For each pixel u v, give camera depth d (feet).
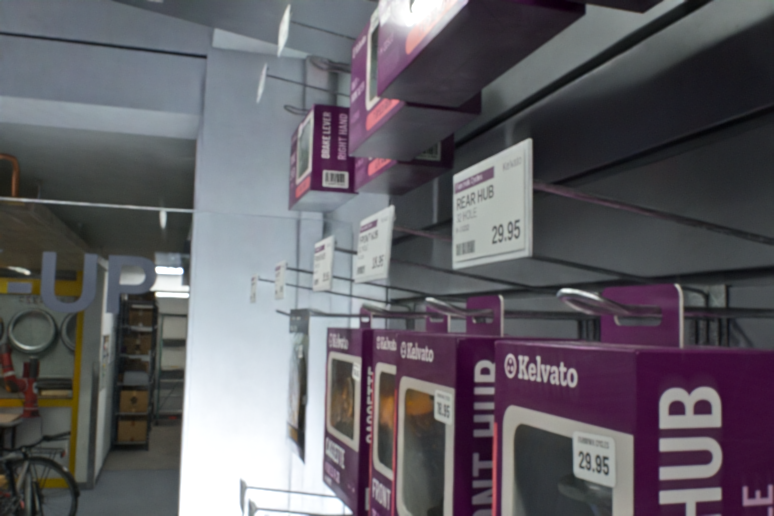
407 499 1.563
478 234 0.927
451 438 1.252
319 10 3.409
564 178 2.257
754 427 0.796
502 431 1.048
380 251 1.337
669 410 0.767
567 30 2.276
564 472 1.104
